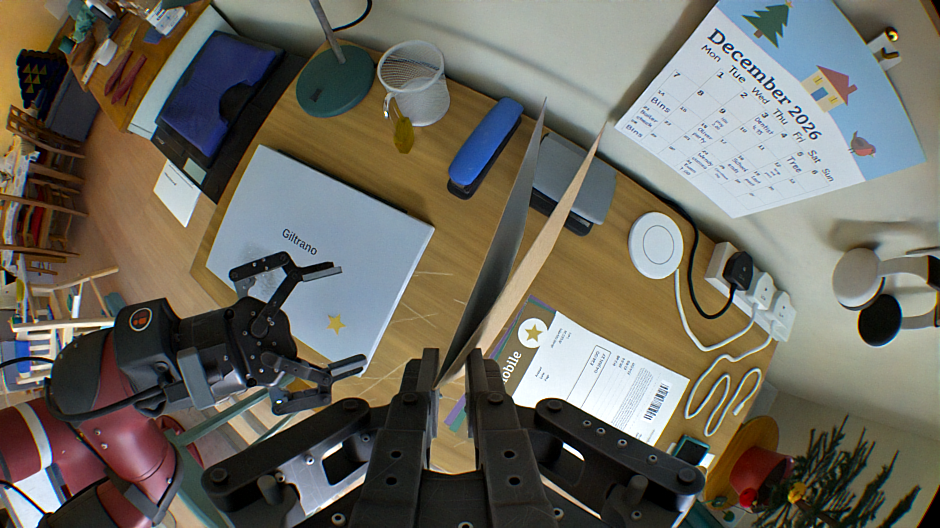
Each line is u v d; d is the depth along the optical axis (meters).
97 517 0.084
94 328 1.135
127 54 0.462
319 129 0.451
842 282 0.183
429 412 0.099
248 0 0.455
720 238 0.416
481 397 0.100
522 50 0.330
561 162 0.367
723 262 0.373
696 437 0.380
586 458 0.074
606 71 0.286
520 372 0.406
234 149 0.501
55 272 1.329
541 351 0.407
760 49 0.130
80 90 1.117
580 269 0.415
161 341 0.161
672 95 0.241
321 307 0.406
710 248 0.406
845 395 0.419
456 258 0.425
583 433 0.079
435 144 0.439
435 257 0.426
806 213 0.224
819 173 0.163
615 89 0.303
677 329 0.400
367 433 0.088
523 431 0.076
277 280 0.412
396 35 0.423
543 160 0.364
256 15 0.519
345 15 0.416
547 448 0.089
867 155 0.100
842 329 0.287
